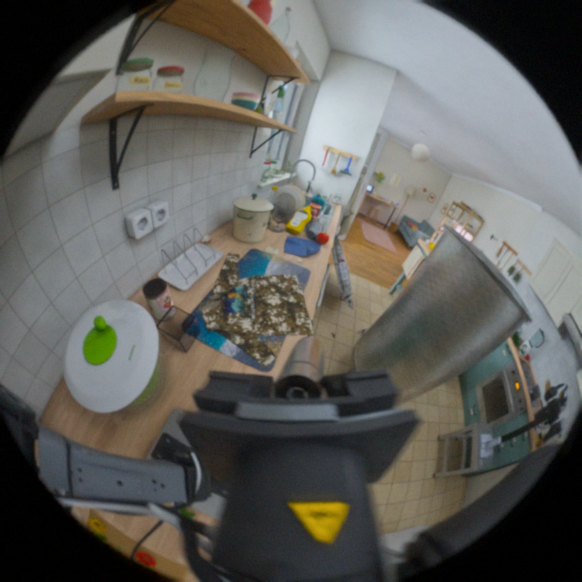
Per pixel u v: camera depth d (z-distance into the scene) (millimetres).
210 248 728
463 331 504
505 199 1512
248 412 63
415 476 749
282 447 51
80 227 230
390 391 72
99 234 296
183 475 131
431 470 763
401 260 3470
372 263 2968
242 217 712
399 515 474
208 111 314
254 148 830
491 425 658
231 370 428
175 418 291
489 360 1174
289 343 528
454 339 541
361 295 2258
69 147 103
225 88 396
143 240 465
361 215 5045
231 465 60
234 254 761
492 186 1805
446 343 572
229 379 88
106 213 293
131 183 328
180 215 591
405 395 827
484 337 440
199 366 410
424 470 778
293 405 67
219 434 54
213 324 495
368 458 55
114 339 236
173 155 413
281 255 838
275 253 838
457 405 1282
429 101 936
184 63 191
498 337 401
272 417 61
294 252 879
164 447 229
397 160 3854
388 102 1535
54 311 194
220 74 324
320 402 68
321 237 970
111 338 234
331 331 1742
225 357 449
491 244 1942
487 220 2061
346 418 63
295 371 147
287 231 1027
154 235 506
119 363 218
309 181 1634
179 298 537
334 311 1945
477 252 746
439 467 767
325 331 1726
